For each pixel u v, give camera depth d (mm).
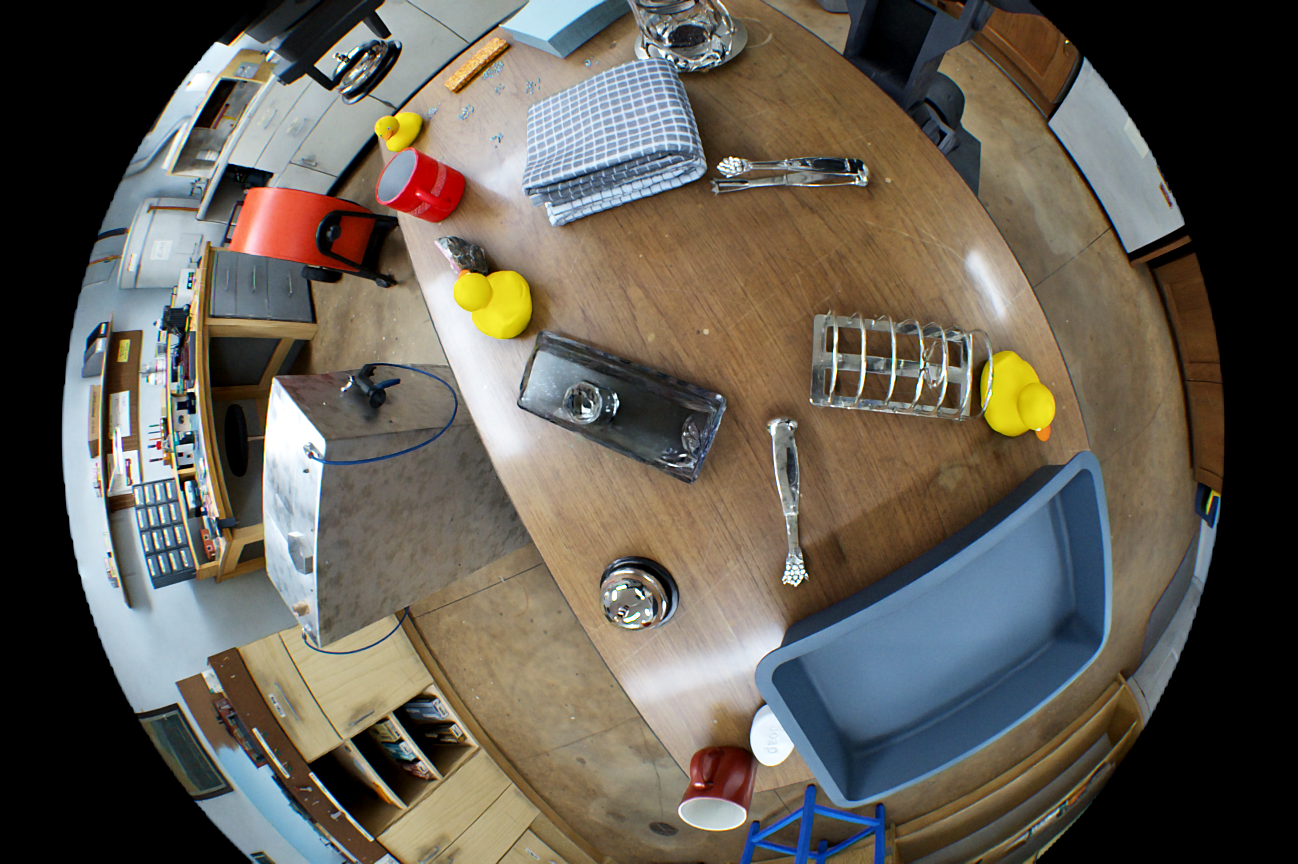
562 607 1344
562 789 1475
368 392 629
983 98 712
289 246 931
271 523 573
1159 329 513
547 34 364
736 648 407
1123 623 619
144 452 879
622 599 393
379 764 1352
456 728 1456
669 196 391
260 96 669
